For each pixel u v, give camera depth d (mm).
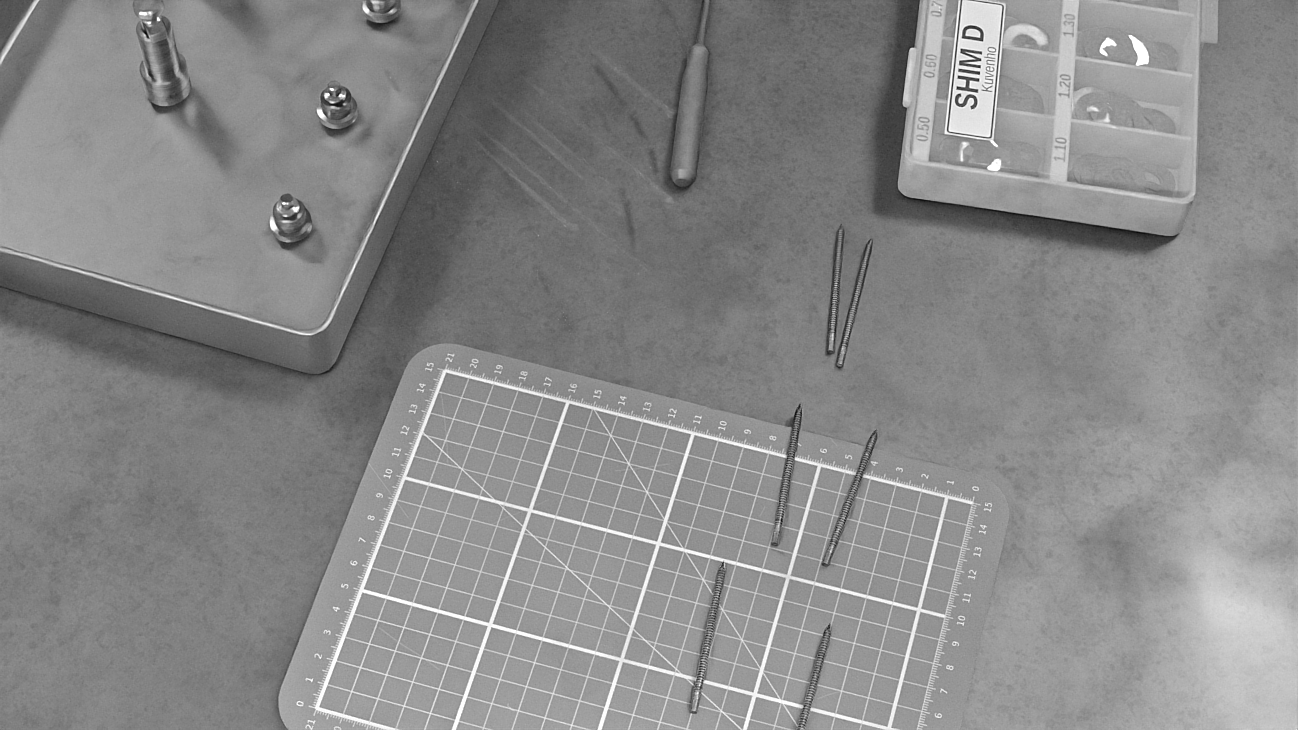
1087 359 910
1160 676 839
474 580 850
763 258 932
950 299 924
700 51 975
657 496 870
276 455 879
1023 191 930
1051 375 906
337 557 853
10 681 827
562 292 921
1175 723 830
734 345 910
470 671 831
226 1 995
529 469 875
